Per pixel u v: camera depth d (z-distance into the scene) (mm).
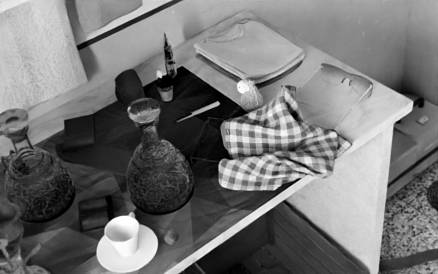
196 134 1545
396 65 2654
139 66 1774
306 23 2160
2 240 1092
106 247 1302
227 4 1889
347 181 1864
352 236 1989
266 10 2007
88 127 1595
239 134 1445
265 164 1400
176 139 1539
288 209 2164
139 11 1701
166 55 1661
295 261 2312
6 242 1088
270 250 2368
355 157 1776
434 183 2538
